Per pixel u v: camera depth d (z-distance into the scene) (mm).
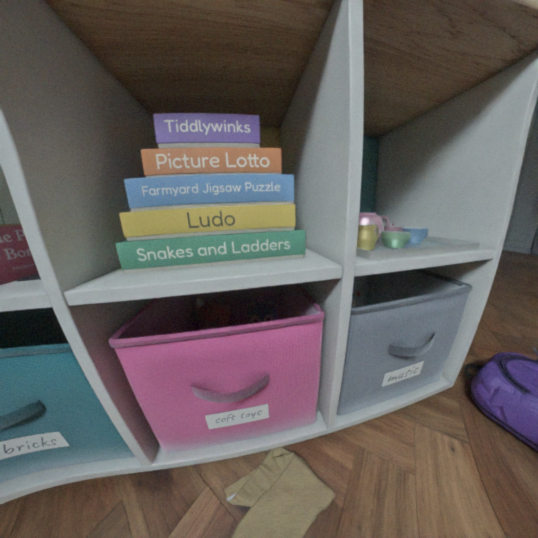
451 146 336
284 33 202
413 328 307
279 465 295
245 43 215
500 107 244
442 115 340
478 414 346
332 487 266
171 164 243
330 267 219
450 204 358
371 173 566
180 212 224
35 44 136
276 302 597
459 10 163
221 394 232
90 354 187
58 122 158
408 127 430
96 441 238
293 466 289
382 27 188
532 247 1748
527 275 1152
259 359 253
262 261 257
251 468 300
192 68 251
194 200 250
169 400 243
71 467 241
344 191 202
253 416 283
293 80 295
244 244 243
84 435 231
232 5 164
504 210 264
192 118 232
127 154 285
